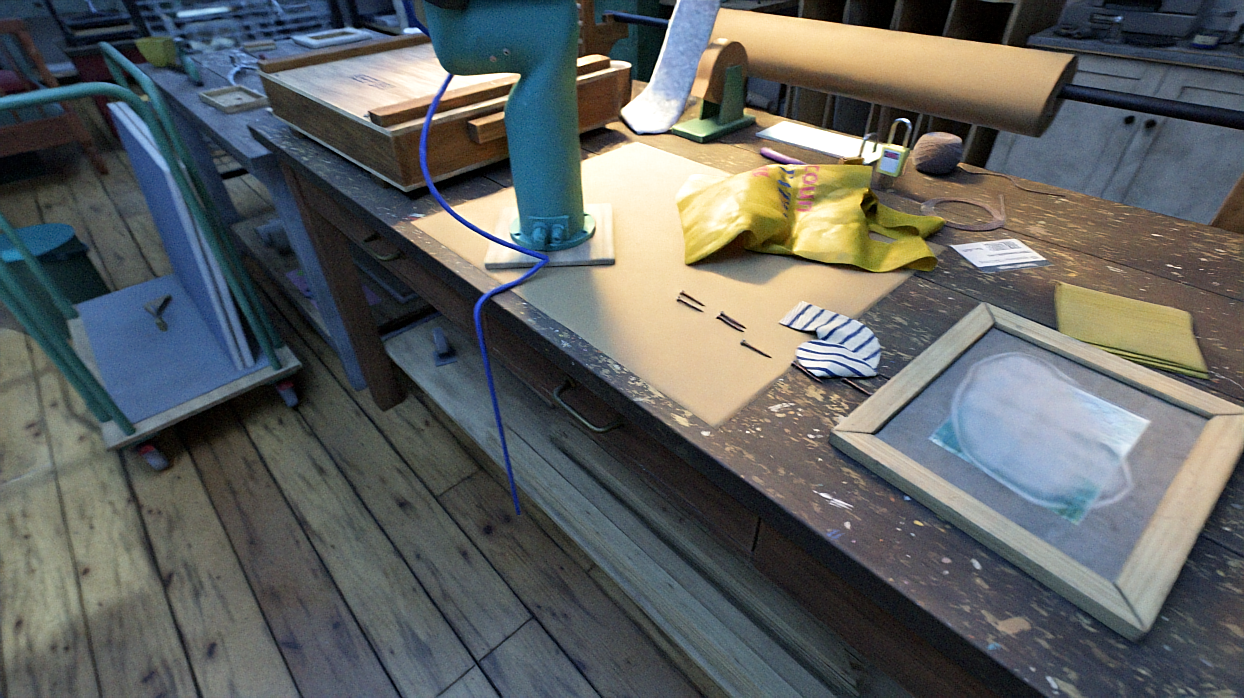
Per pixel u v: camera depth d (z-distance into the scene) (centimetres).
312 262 162.8
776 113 362.4
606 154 112.5
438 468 166.1
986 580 43.2
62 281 209.9
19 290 127.1
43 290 206.9
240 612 134.4
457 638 128.5
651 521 122.1
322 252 148.4
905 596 42.5
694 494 65.7
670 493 69.7
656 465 69.2
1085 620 40.7
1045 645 39.5
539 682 121.0
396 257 103.2
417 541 147.8
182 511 156.8
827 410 57.3
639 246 83.9
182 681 122.9
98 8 465.1
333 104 101.7
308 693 120.4
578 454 135.0
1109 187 223.7
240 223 256.3
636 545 115.1
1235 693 36.9
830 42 124.9
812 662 100.0
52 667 125.7
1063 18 229.4
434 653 126.1
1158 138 208.1
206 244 153.3
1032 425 53.1
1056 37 216.5
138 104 126.6
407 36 137.2
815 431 55.2
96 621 133.5
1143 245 80.7
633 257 81.5
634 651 125.4
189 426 181.8
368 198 99.3
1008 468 49.7
